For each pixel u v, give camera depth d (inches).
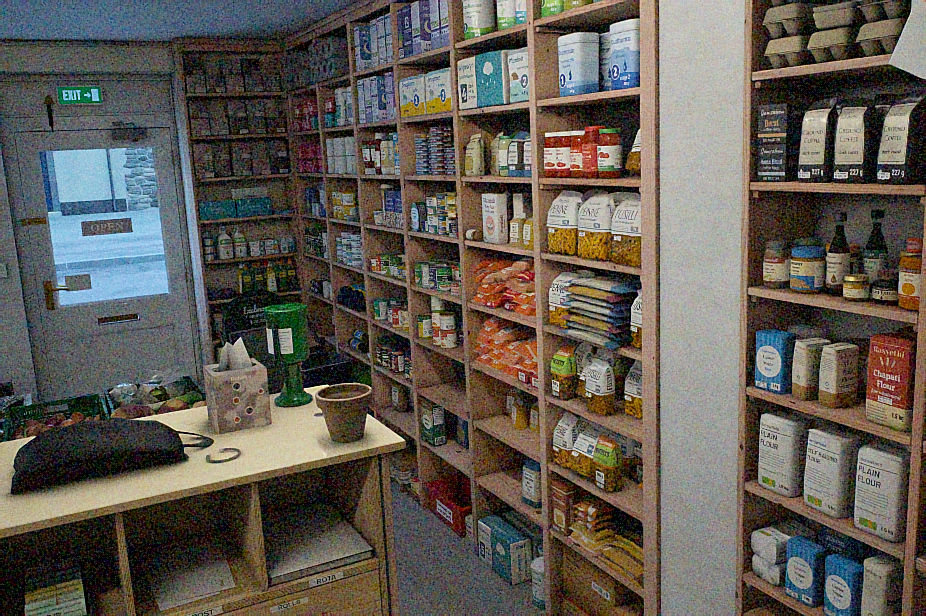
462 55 129.31
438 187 155.84
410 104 145.34
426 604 130.32
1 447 68.16
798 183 74.45
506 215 126.09
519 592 132.52
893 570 71.58
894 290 69.25
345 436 65.06
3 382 196.85
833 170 71.50
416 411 161.08
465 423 154.51
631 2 92.95
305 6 162.70
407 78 145.43
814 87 81.22
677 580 97.43
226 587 63.09
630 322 103.30
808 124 73.53
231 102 205.03
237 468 61.09
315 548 67.23
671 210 90.18
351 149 177.45
